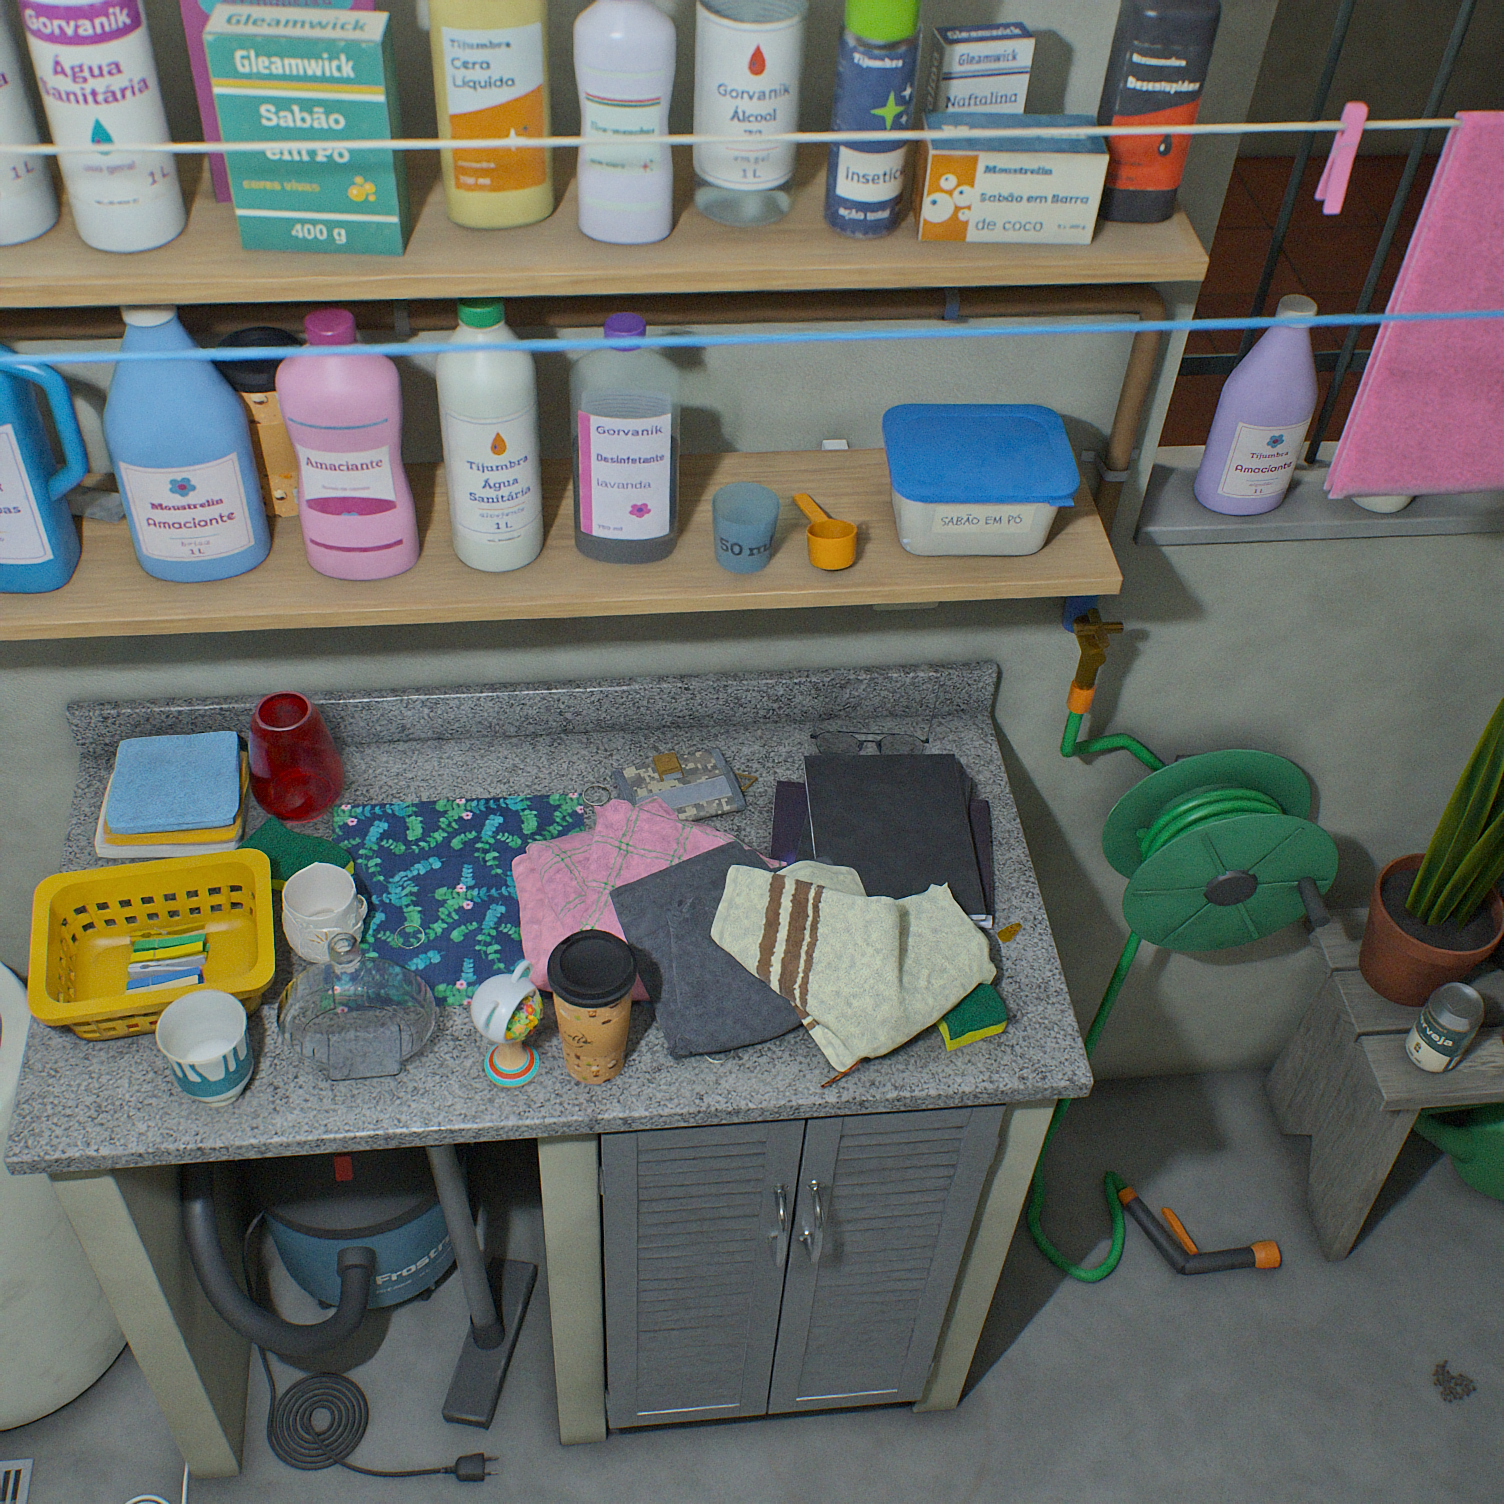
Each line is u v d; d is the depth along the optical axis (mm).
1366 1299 2512
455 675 1951
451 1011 1748
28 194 1288
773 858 1878
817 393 1725
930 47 1384
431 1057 1711
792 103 1310
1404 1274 2541
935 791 1930
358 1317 2164
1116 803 2186
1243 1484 2326
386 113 1237
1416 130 4741
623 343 962
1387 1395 2418
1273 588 1993
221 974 1761
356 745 1984
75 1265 2161
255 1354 2384
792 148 1341
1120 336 1716
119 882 1740
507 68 1258
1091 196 1346
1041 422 1622
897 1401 2287
